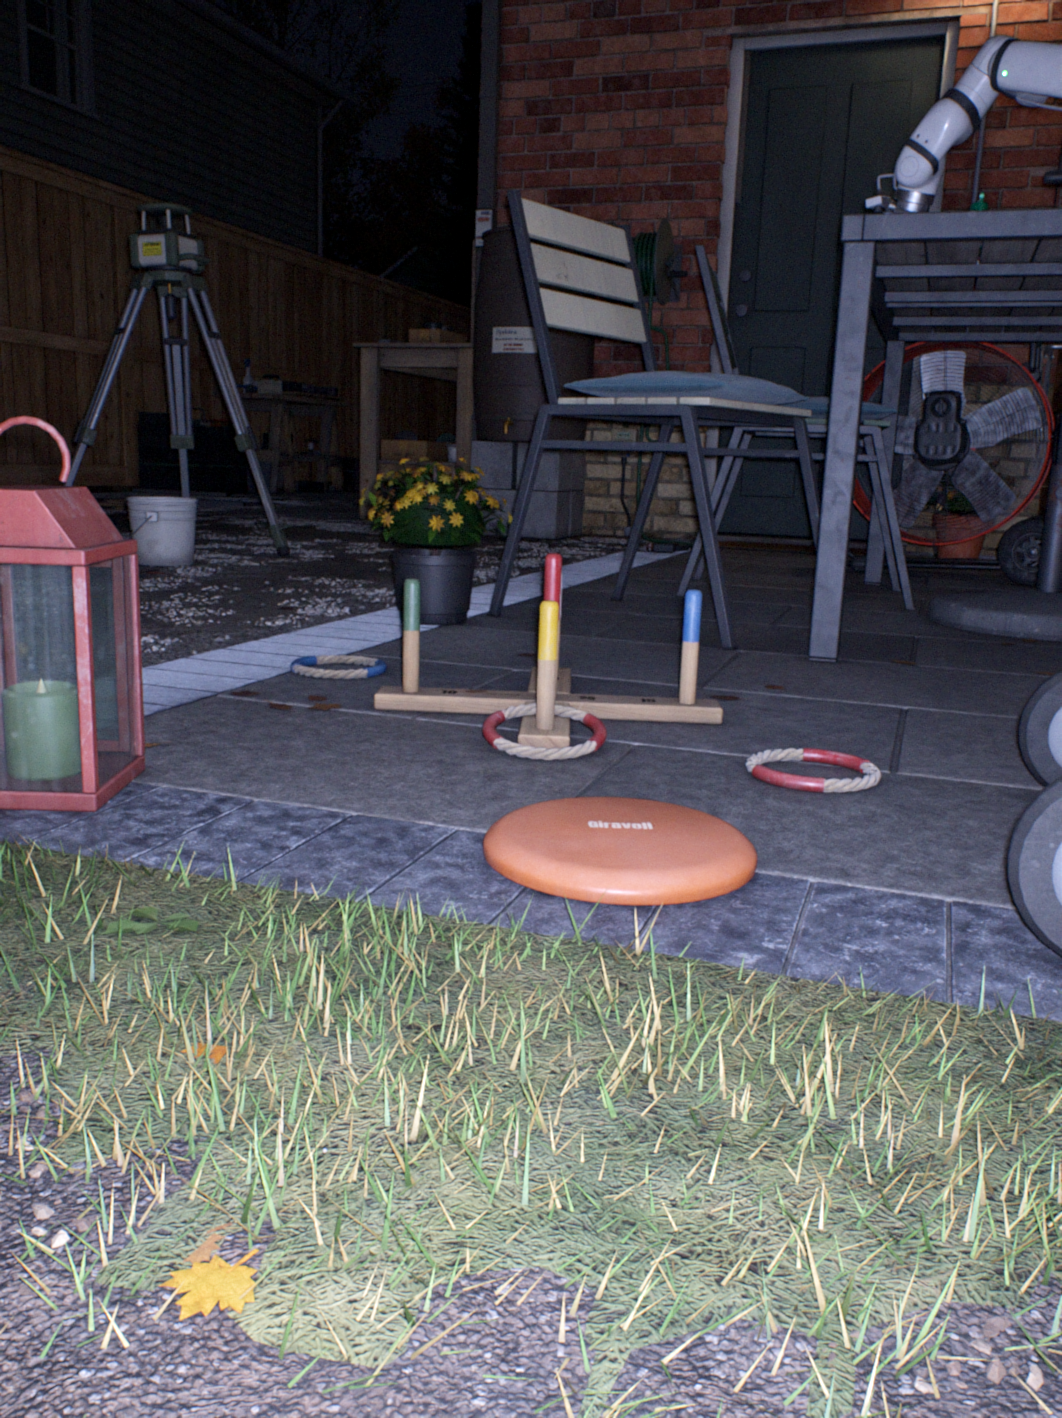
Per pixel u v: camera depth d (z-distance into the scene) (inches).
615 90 200.34
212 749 51.96
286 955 30.70
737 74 195.61
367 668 69.55
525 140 207.11
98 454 317.08
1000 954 32.74
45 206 289.78
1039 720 47.69
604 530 215.58
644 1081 24.73
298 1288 18.53
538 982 29.66
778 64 194.35
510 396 192.65
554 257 95.58
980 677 77.34
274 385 356.75
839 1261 19.58
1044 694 47.44
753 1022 27.94
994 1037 27.17
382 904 34.77
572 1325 18.07
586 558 162.14
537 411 192.76
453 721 59.20
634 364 208.19
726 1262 19.49
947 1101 24.59
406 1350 17.39
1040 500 188.21
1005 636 97.60
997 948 33.15
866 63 190.04
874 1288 18.96
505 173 209.08
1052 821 31.05
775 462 206.39
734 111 196.85
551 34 201.97
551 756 51.99
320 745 53.35
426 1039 26.57
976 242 79.12
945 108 87.64
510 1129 23.08
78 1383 16.55
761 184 198.72
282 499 302.34
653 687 69.98
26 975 28.99
